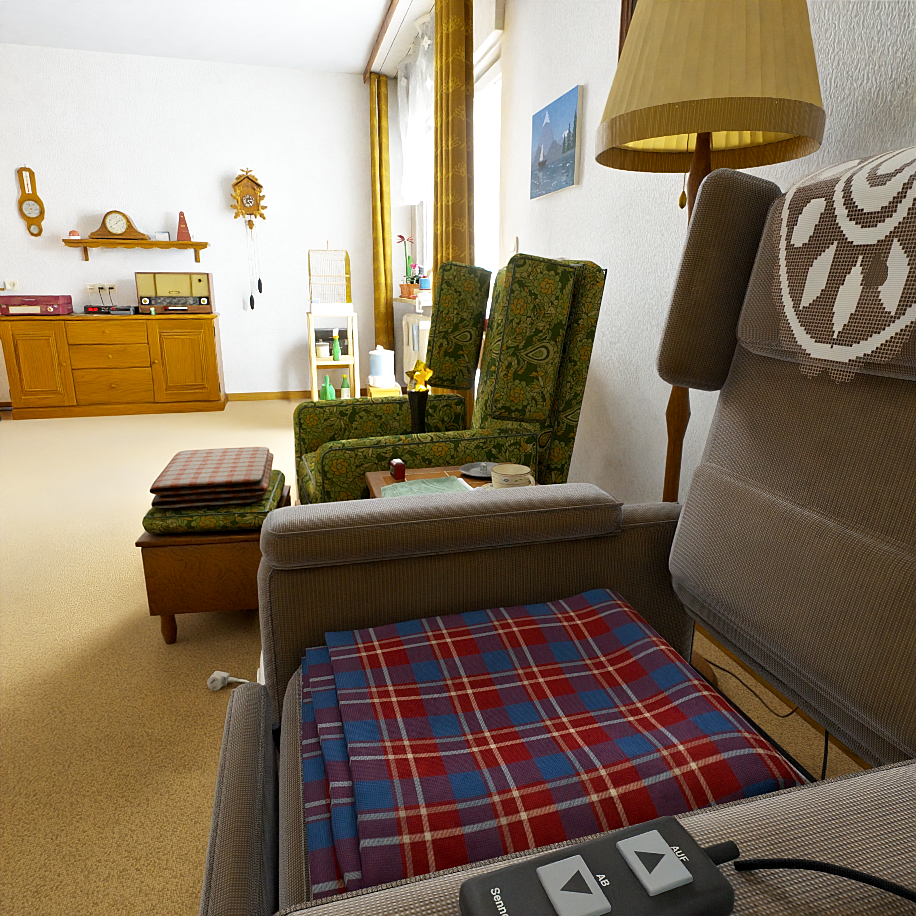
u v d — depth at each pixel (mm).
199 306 4875
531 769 604
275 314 5364
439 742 642
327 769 596
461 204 2982
